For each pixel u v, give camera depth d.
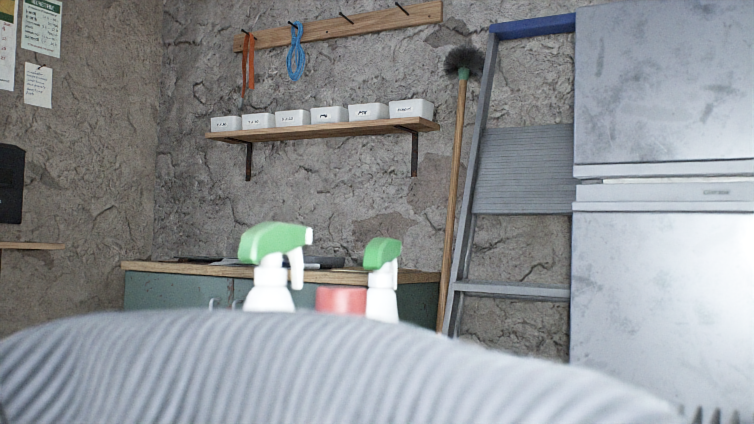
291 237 0.759
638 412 0.299
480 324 2.163
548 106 2.097
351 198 2.432
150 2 2.913
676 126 1.185
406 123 2.153
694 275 1.157
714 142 1.153
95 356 0.463
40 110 2.485
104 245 2.726
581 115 1.269
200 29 2.848
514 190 1.942
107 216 2.741
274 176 2.603
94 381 0.456
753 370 1.104
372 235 2.376
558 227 2.062
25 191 2.440
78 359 0.466
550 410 0.304
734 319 1.123
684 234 1.169
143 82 2.886
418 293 2.076
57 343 0.470
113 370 0.448
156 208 2.924
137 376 0.440
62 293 2.561
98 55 2.693
